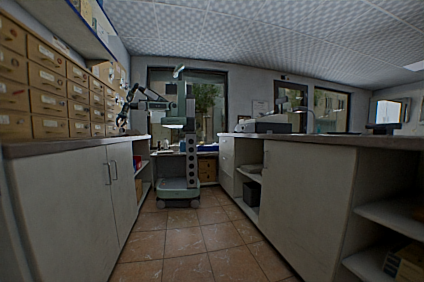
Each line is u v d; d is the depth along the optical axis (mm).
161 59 2325
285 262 856
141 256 919
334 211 521
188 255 950
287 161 803
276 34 1719
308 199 651
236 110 2721
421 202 469
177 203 1599
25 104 424
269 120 1211
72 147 500
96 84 879
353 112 3500
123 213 975
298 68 2657
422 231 322
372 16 1279
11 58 373
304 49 2002
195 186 1626
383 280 402
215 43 1981
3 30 345
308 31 1610
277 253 937
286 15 1394
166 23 1553
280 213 854
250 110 2785
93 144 648
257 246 1020
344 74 2744
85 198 563
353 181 462
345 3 1175
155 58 2302
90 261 547
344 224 481
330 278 515
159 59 2318
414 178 580
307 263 632
